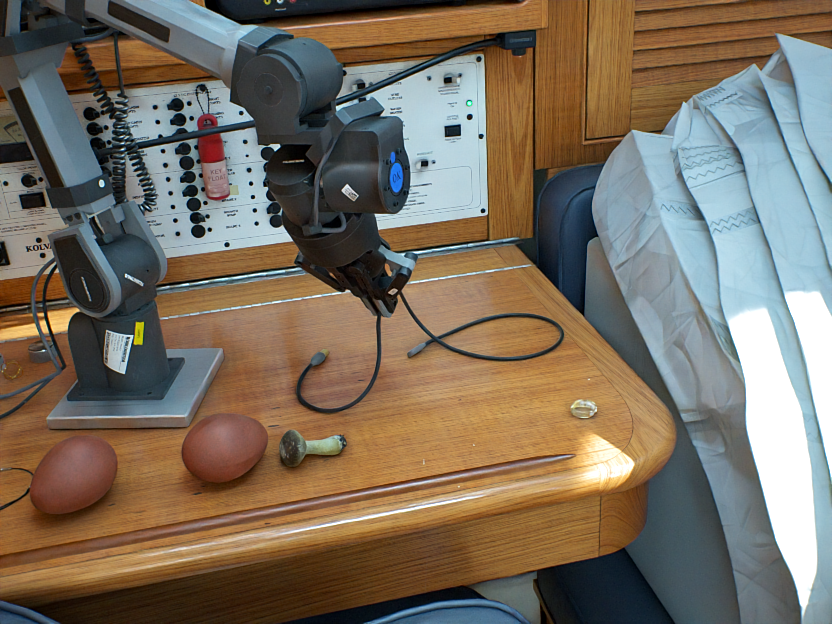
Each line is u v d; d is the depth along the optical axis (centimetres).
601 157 127.5
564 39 119.4
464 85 118.9
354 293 90.6
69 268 87.0
